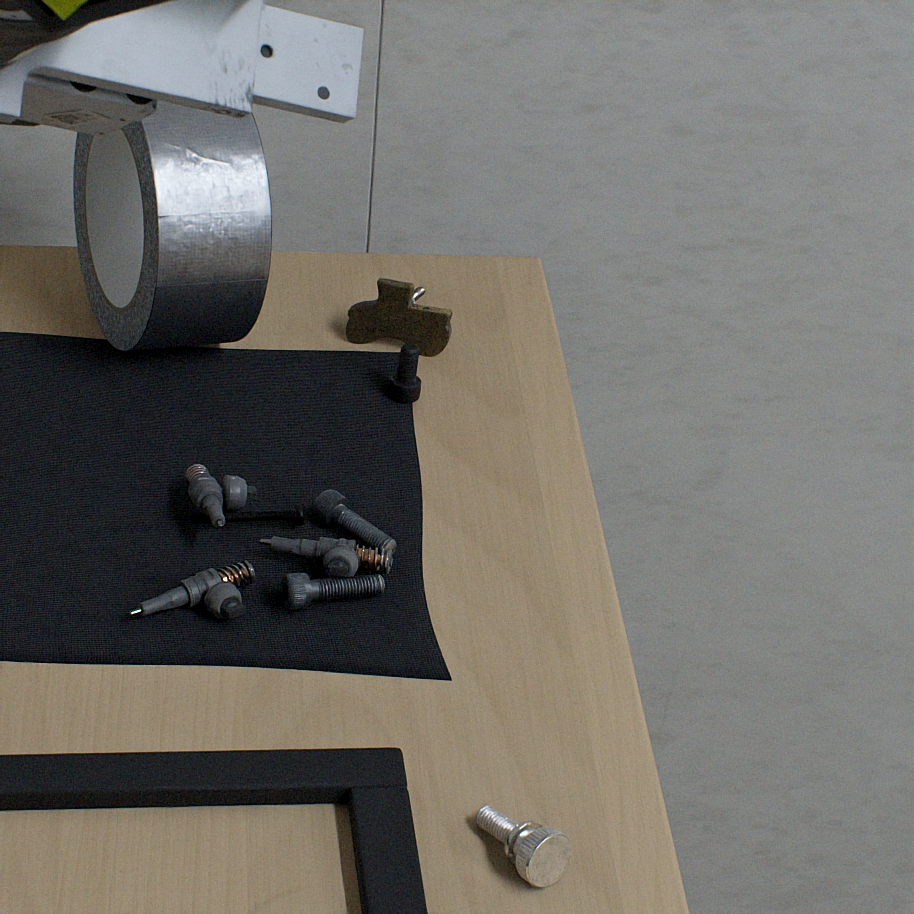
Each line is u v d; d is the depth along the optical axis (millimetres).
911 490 1376
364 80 1222
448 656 939
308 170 1246
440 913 828
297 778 864
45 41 467
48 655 923
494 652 943
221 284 1045
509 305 1154
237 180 1037
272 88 554
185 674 920
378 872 829
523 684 929
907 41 1232
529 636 953
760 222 1280
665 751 1463
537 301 1159
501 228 1271
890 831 1510
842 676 1443
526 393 1093
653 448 1349
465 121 1238
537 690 926
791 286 1302
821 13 1221
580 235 1277
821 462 1362
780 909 1537
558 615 965
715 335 1314
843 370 1332
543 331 1137
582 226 1274
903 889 1536
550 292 1293
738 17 1219
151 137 1028
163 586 962
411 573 979
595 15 1213
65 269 1154
